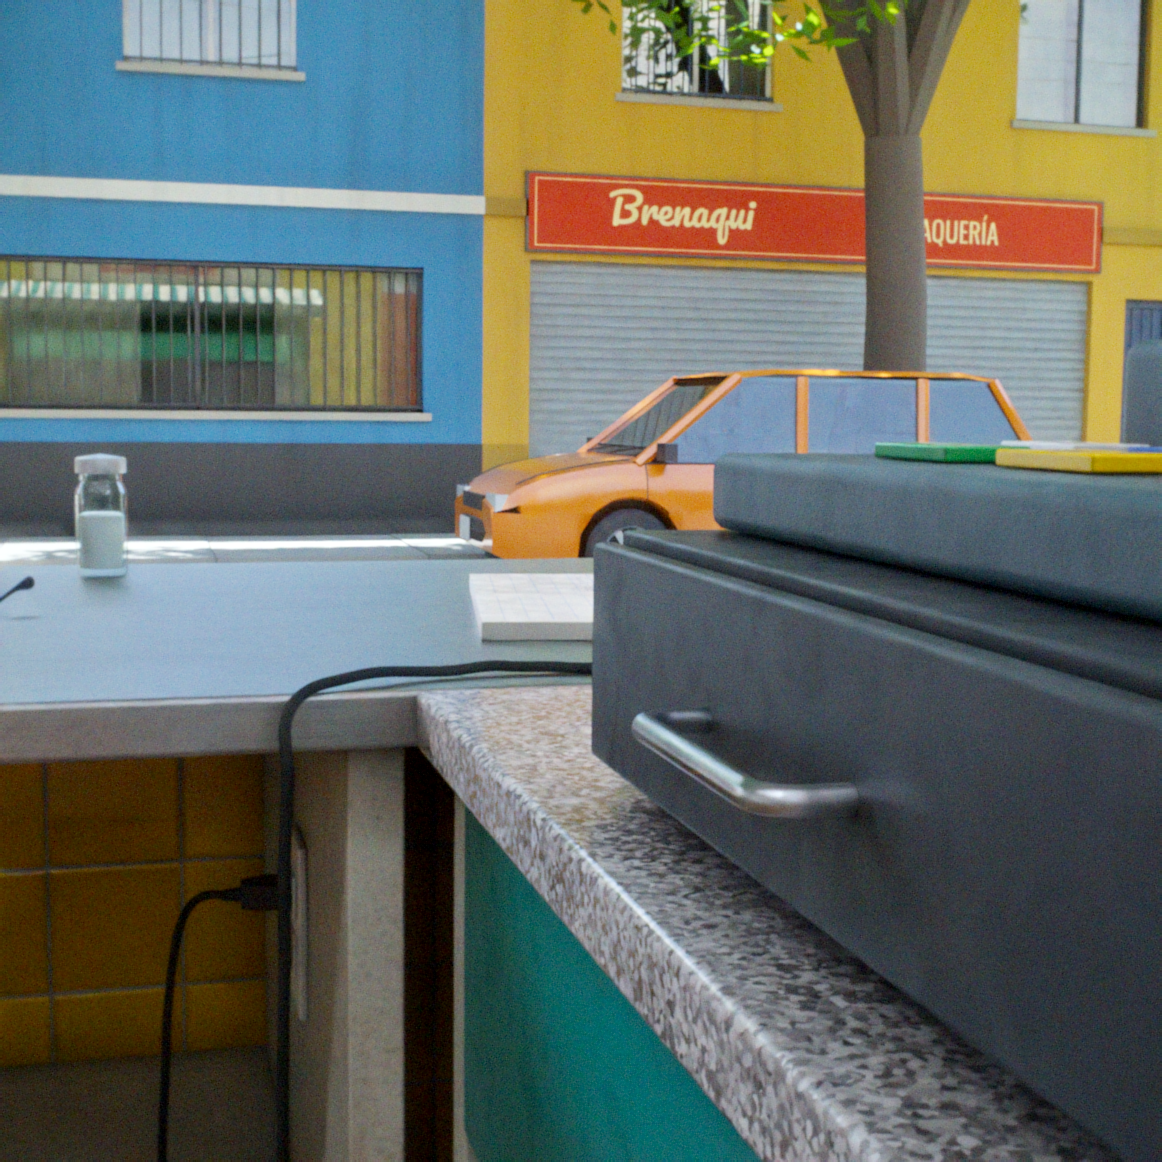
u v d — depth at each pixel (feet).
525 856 1.917
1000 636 1.111
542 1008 2.097
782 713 1.386
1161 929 0.874
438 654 3.041
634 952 1.499
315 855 3.268
